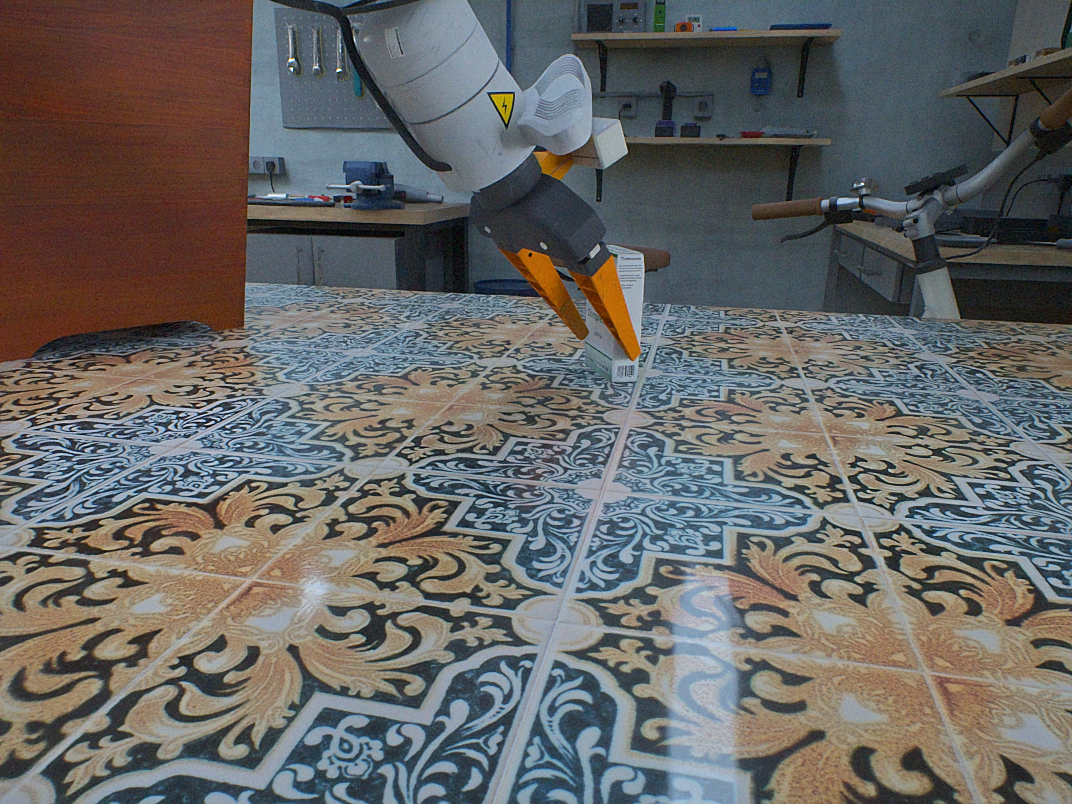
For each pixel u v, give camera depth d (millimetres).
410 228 2951
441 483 429
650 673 271
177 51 698
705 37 2930
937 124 3060
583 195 3427
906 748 237
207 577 328
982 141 3044
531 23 3271
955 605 316
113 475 432
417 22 429
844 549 362
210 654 277
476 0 3291
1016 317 2672
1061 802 218
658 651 283
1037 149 2608
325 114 3552
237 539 362
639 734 241
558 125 457
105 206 692
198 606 307
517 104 481
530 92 500
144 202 715
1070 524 391
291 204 3027
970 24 2943
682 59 3187
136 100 685
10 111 620
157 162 713
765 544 365
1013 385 647
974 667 277
